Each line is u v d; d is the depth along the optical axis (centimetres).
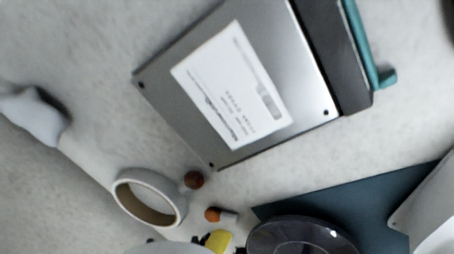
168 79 22.4
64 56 25.1
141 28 22.2
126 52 23.9
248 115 23.5
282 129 24.0
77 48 24.4
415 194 29.1
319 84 20.6
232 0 17.7
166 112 24.7
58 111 27.8
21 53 25.6
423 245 24.8
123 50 23.8
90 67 25.5
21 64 26.5
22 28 23.9
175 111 24.5
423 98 22.5
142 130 29.9
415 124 24.3
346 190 30.9
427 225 24.7
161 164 33.2
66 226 35.5
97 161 34.8
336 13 17.1
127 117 29.0
